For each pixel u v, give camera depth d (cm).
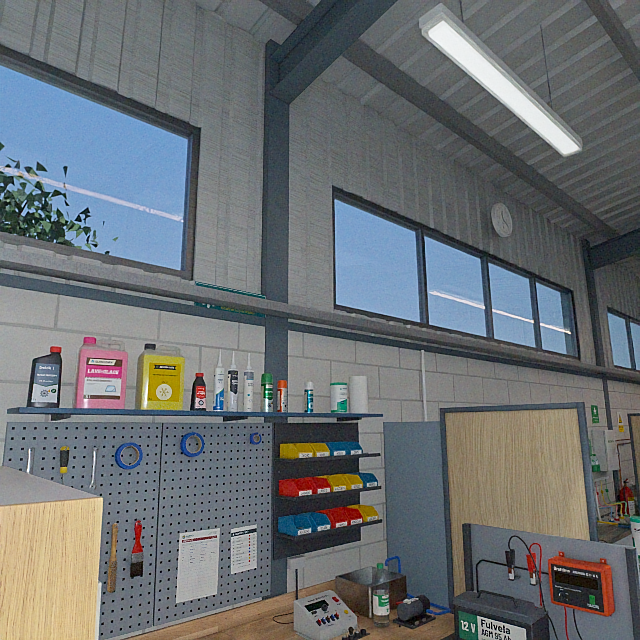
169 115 262.8
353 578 269.7
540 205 565.0
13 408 177.2
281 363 278.3
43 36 223.8
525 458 250.6
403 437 314.0
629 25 333.1
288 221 298.9
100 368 193.9
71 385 203.3
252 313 270.7
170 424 227.5
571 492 231.8
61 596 84.3
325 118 348.7
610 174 518.4
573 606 196.0
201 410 224.9
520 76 369.6
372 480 293.6
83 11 237.2
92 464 202.1
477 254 470.7
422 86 368.1
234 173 283.8
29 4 219.4
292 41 299.5
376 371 332.3
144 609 206.4
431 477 294.6
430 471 295.7
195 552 225.6
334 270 330.1
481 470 267.9
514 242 519.4
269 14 303.5
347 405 309.0
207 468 236.5
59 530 85.8
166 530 218.3
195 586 222.9
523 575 220.8
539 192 536.9
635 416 572.0
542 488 242.2
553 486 238.4
